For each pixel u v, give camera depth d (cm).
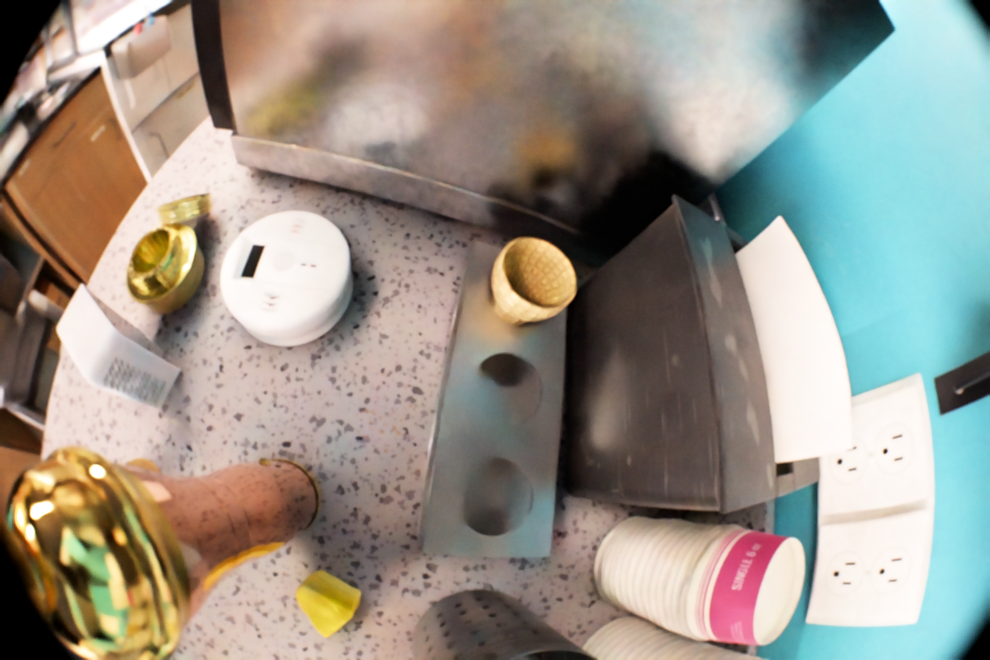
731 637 10.4
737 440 12.8
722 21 10.3
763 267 18.1
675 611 13.7
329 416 19.7
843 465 14.6
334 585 14.6
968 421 6.1
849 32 6.8
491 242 30.6
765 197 27.9
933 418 9.1
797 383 14.7
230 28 10.0
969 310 7.1
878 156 14.4
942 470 7.1
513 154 21.5
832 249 19.9
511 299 20.5
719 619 11.2
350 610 13.3
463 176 23.8
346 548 16.7
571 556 21.9
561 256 22.9
